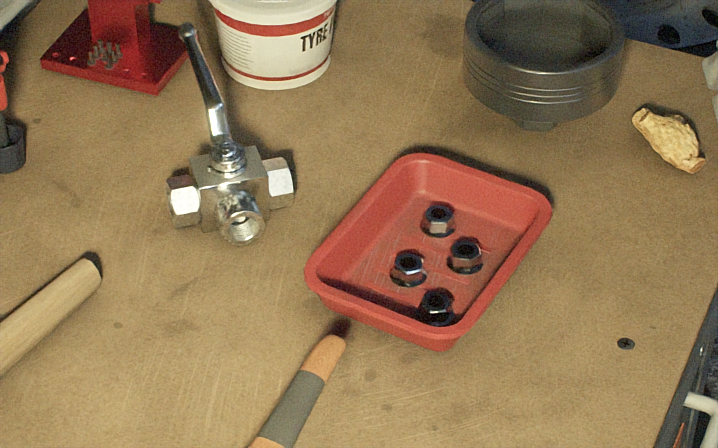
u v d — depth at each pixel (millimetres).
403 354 1042
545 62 1204
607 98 1172
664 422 1003
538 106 1150
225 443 985
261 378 1026
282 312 1070
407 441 987
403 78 1263
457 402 1011
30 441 986
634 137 1210
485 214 1133
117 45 1256
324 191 1162
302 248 1117
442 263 1100
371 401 1012
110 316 1066
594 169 1182
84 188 1163
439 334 1013
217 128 1123
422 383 1023
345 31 1310
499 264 1100
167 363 1035
